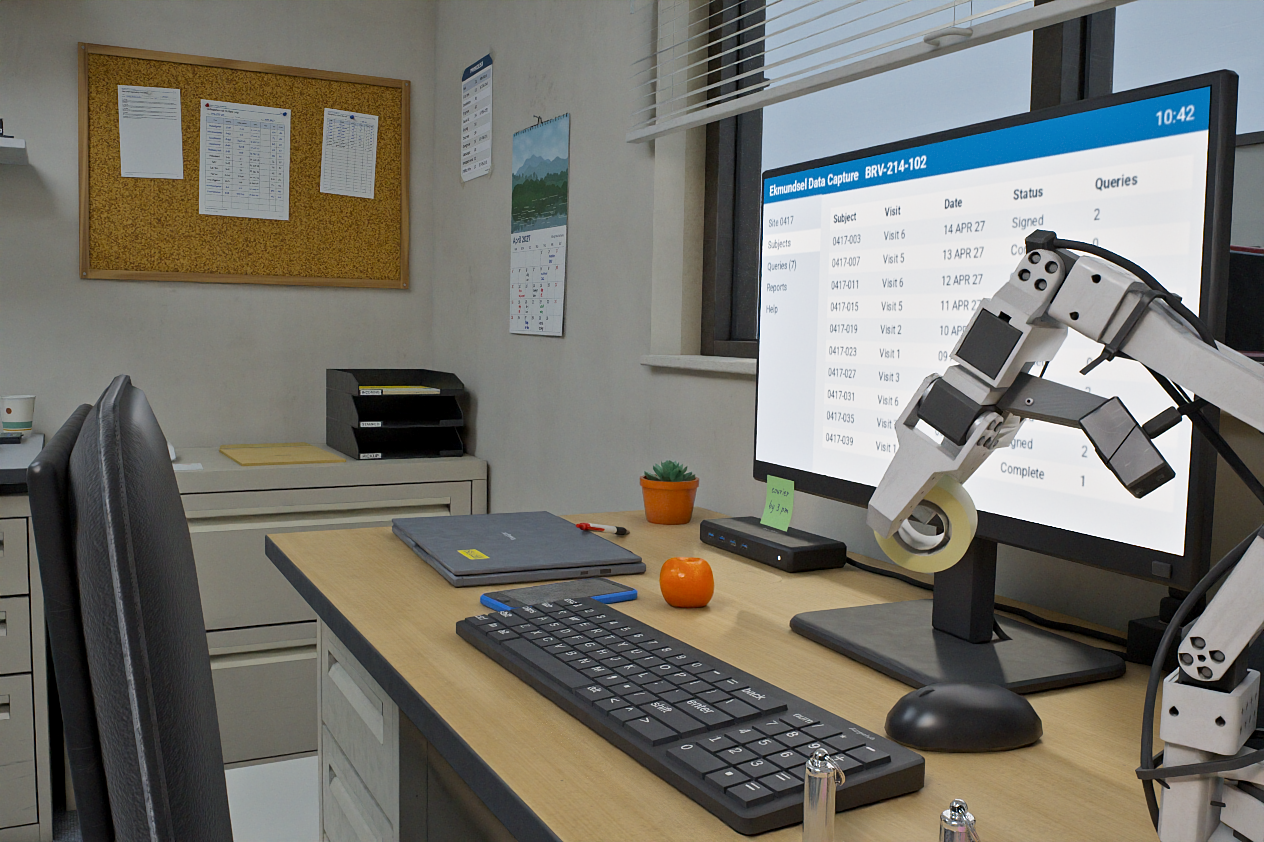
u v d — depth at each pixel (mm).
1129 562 723
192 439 2716
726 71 1864
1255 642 657
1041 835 595
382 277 2897
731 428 1669
